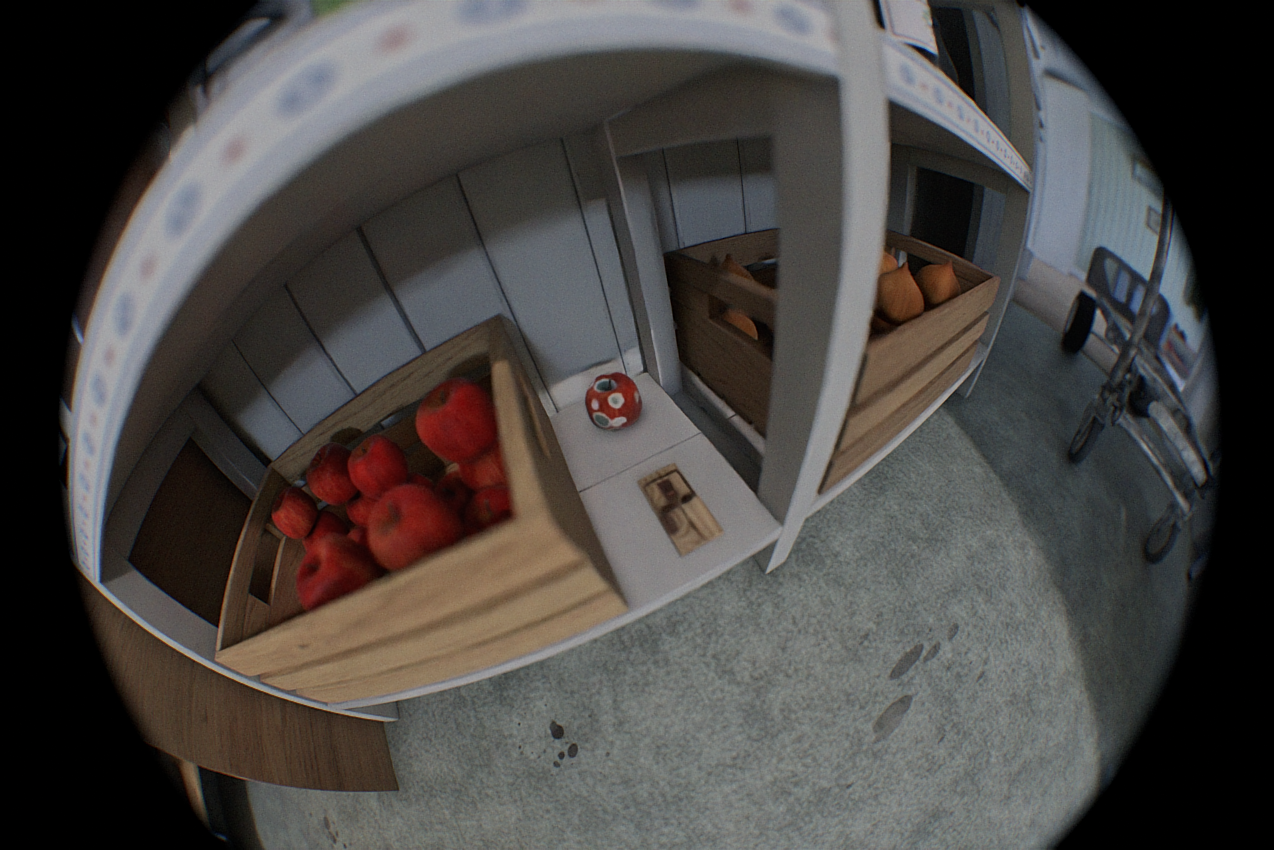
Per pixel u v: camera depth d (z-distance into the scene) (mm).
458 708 312
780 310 172
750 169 350
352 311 266
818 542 398
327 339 265
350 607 119
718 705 290
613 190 283
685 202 358
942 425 464
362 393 299
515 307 364
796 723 252
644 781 237
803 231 125
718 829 179
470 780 237
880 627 297
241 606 138
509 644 216
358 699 205
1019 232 218
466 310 338
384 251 248
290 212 66
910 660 254
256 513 213
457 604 154
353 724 229
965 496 365
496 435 283
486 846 163
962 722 166
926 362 243
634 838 183
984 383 500
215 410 193
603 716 301
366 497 302
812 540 402
